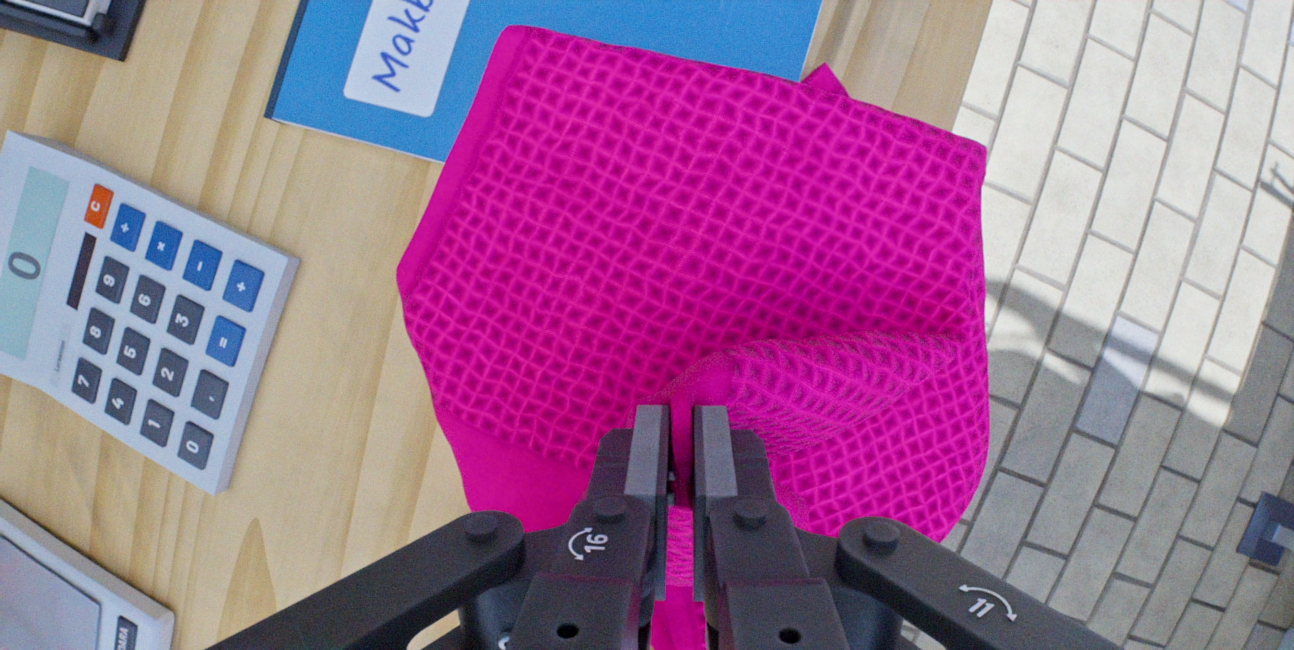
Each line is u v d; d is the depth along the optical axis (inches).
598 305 8.90
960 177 8.27
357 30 9.08
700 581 4.41
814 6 8.69
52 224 9.34
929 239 8.51
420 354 9.36
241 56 9.57
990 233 37.49
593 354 9.04
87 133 9.86
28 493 10.68
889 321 8.87
